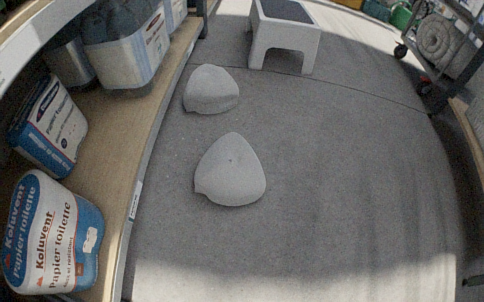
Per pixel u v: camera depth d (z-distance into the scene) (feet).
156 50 1.691
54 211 0.726
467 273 1.321
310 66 2.628
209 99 2.090
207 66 2.239
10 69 0.318
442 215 1.799
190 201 1.812
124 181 1.413
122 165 1.472
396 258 1.579
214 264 1.566
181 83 2.508
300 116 2.353
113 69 1.458
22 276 0.466
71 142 1.378
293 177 1.978
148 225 1.677
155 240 1.621
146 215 1.718
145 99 1.800
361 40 3.693
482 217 1.740
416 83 3.194
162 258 1.553
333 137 2.243
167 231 1.668
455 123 2.795
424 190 1.973
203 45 2.963
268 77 2.648
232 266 1.566
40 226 0.623
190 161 1.998
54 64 1.391
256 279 1.521
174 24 2.134
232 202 1.717
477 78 1.936
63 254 0.761
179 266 1.534
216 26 3.313
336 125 2.334
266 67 2.755
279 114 2.343
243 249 1.640
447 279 1.357
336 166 2.064
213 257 1.593
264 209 1.816
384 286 1.445
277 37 2.283
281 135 2.204
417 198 1.916
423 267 1.493
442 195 1.945
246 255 1.616
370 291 1.434
